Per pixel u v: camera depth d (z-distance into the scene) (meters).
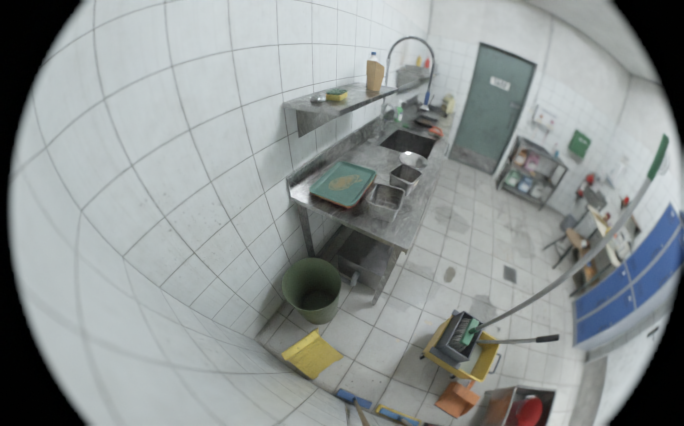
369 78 0.879
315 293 1.495
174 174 0.445
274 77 0.612
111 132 0.225
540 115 1.723
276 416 0.292
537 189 2.236
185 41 0.281
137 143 0.306
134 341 0.153
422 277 1.616
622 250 0.659
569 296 1.239
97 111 0.165
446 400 0.858
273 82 0.620
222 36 0.361
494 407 0.619
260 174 0.778
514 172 2.371
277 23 0.478
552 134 1.806
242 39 0.420
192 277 0.611
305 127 0.827
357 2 0.708
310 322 1.296
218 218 0.660
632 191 0.648
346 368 1.089
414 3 1.236
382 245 1.452
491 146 2.640
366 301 1.464
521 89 1.817
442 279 1.595
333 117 0.724
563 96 1.373
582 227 1.674
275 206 0.948
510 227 2.050
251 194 0.775
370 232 0.856
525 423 0.402
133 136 0.288
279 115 0.729
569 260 1.602
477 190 2.568
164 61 0.266
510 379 0.854
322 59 0.767
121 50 0.142
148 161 0.354
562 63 1.093
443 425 0.715
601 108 0.964
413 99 2.471
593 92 0.951
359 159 1.295
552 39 0.971
